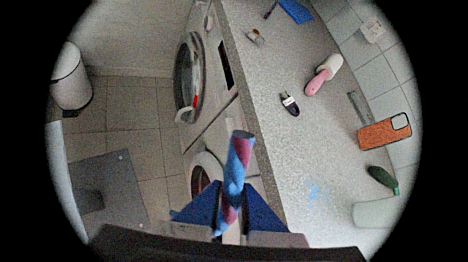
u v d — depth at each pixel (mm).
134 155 983
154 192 963
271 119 336
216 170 540
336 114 472
